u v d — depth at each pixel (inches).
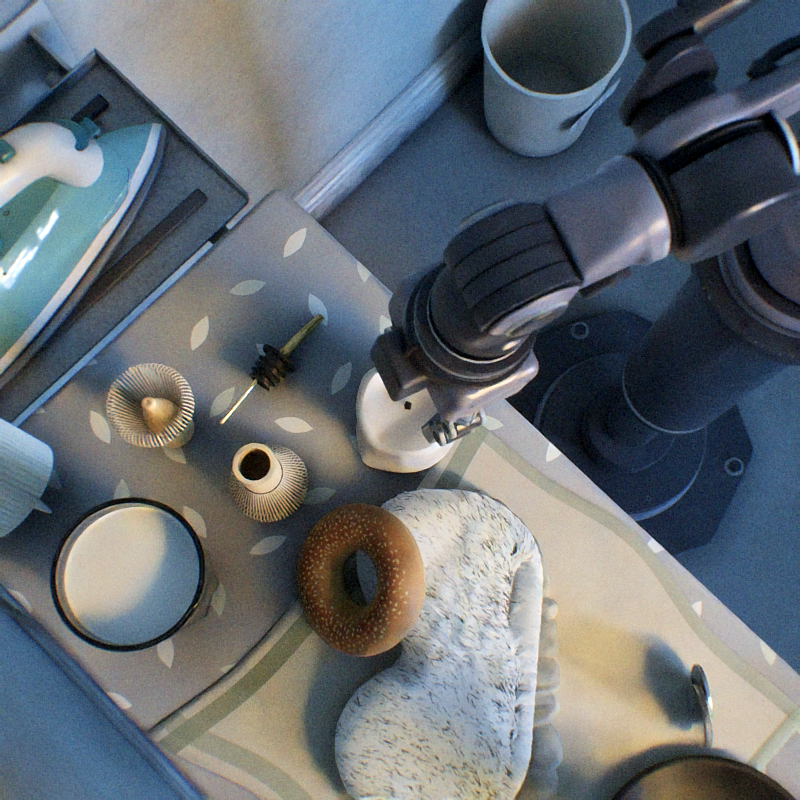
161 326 37.10
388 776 33.12
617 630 35.20
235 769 34.50
